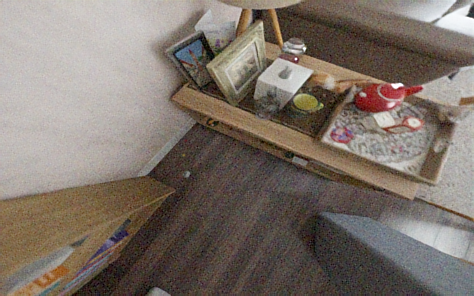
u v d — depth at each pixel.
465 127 1.010
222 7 0.573
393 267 0.431
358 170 0.520
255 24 0.413
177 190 0.917
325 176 0.887
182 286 0.781
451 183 0.916
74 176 0.516
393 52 0.645
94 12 0.301
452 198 0.883
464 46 0.528
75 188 0.532
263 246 0.832
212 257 0.817
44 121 0.349
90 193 0.541
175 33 0.480
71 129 0.409
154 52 0.463
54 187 0.480
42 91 0.313
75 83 0.351
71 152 0.451
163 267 0.804
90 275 0.667
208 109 0.588
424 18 0.531
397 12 0.540
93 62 0.353
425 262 0.458
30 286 0.421
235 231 0.853
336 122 0.558
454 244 0.835
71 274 0.492
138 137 0.660
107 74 0.394
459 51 0.540
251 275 0.794
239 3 0.340
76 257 0.506
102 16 0.315
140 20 0.377
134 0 0.341
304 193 0.912
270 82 0.451
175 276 0.793
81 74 0.349
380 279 0.458
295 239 0.842
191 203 0.896
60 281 0.487
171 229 0.856
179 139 0.998
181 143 1.003
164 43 0.471
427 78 0.688
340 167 0.523
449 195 0.887
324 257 0.726
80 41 0.312
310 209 0.886
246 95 0.604
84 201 0.490
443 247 0.831
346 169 0.521
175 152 0.985
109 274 0.755
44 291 0.449
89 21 0.304
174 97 0.606
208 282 0.786
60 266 0.495
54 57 0.296
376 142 0.536
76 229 0.382
